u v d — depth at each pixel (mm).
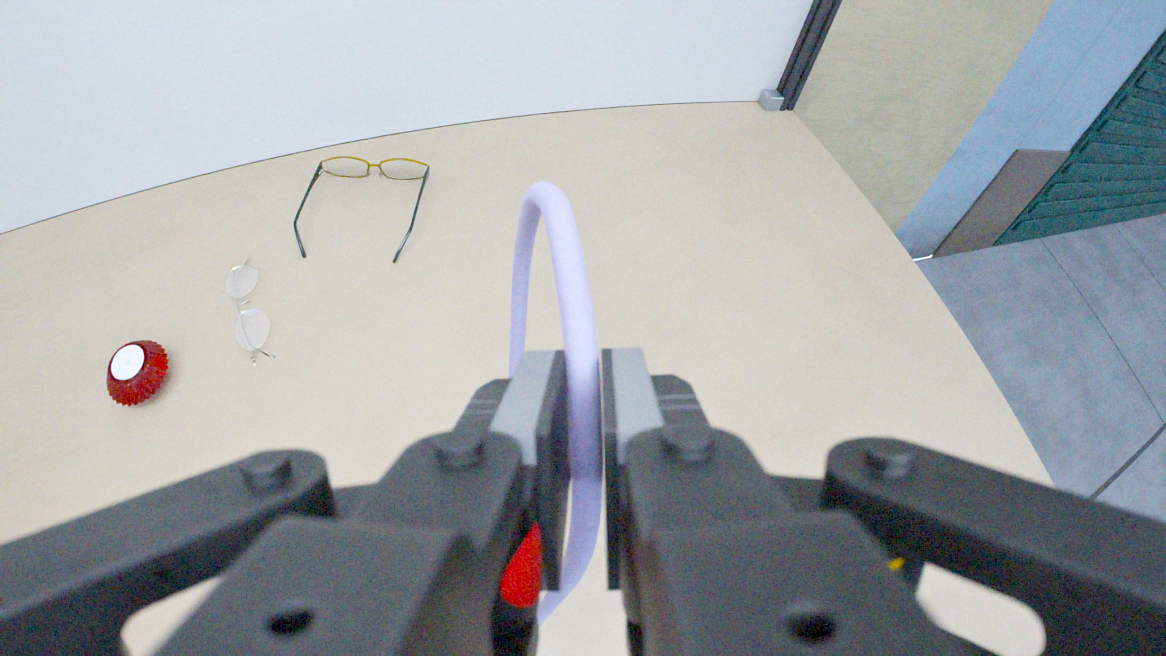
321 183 627
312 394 481
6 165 449
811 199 748
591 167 707
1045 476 552
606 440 60
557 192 103
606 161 718
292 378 486
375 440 469
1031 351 1697
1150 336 1933
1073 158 1554
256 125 593
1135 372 1766
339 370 500
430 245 598
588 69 719
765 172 763
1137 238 2438
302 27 519
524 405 67
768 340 597
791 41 781
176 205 577
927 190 1456
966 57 1011
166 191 587
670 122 793
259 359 490
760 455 519
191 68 493
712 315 603
